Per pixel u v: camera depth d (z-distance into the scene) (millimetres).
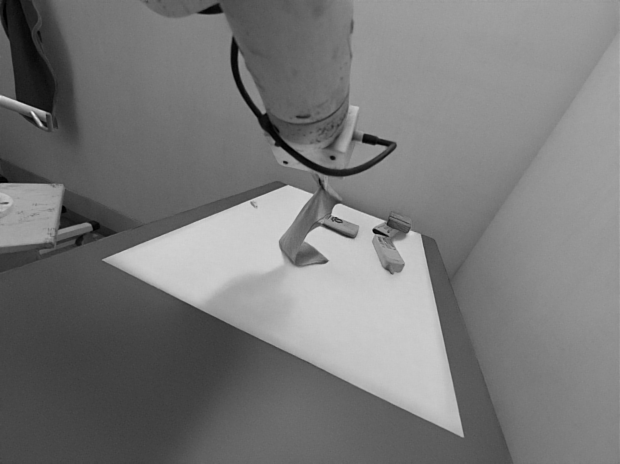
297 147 218
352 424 219
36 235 305
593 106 499
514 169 668
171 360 224
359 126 747
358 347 298
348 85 173
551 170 556
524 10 536
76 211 1392
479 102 631
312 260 437
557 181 522
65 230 1175
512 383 434
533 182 607
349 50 144
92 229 1281
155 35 826
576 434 304
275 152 258
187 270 334
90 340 219
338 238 561
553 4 518
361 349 297
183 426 184
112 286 277
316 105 161
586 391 313
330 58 132
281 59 124
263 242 455
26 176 1410
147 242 363
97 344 218
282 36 112
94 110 1050
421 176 751
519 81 589
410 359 304
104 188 1245
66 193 1350
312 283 386
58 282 262
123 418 178
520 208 619
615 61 483
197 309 283
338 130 204
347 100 185
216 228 453
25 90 974
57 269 276
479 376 311
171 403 195
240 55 768
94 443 162
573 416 316
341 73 150
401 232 720
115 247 335
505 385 447
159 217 1203
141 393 195
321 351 278
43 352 200
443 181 737
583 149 482
